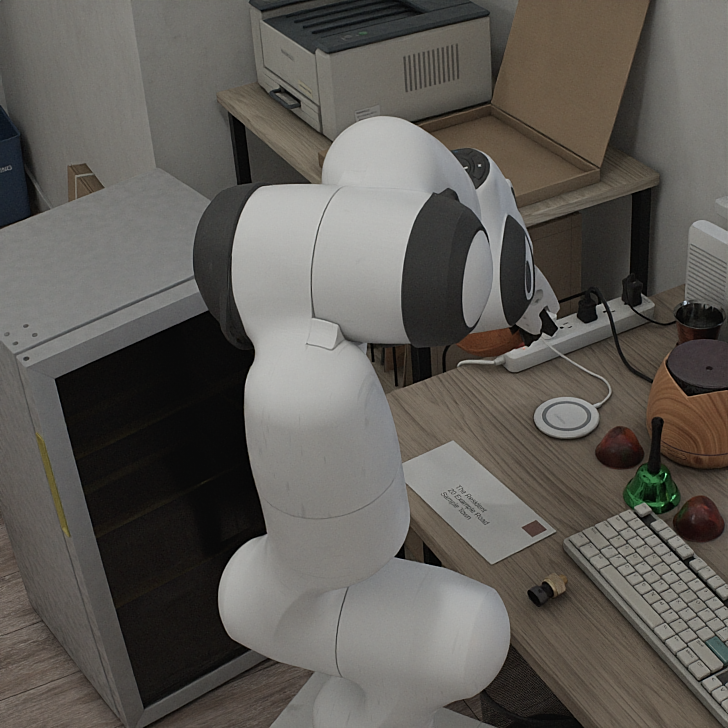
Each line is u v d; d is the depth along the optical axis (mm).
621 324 2042
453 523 1707
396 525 964
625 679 1461
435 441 1858
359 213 884
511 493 1749
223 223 910
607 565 1586
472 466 1803
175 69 2571
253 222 903
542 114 2252
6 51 4001
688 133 2080
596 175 2134
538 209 2077
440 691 1030
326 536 932
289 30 2391
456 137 2313
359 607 1036
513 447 1834
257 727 2370
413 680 1027
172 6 2500
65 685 2479
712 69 1966
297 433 873
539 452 1821
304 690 1454
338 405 871
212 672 2420
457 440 1856
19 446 2124
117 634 2221
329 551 944
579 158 2170
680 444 1736
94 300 2024
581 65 2159
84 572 2115
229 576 1084
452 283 863
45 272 2111
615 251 2402
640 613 1512
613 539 1620
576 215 2263
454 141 2300
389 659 1025
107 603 2176
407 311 871
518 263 1266
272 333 907
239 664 2454
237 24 2587
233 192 928
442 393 1953
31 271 2118
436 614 1020
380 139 961
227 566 1099
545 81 2242
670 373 1736
